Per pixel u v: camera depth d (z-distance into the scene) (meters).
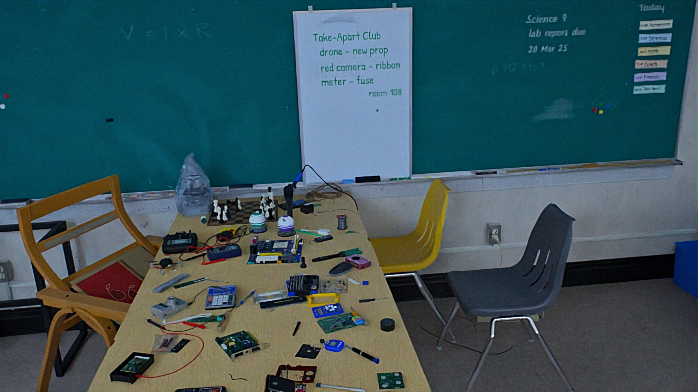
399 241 3.191
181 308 1.919
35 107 2.869
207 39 2.869
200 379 1.555
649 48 3.156
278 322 1.830
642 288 3.500
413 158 3.187
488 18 3.004
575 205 3.408
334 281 2.097
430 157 3.197
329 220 2.717
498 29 3.028
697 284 3.335
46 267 2.471
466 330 3.110
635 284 3.553
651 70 3.198
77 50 2.812
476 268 3.456
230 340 1.730
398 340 1.707
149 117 2.950
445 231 3.358
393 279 3.402
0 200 2.986
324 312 1.866
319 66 2.960
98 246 3.135
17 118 2.874
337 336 1.739
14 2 2.716
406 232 3.330
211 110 2.976
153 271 2.233
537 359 2.832
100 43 2.815
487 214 3.357
